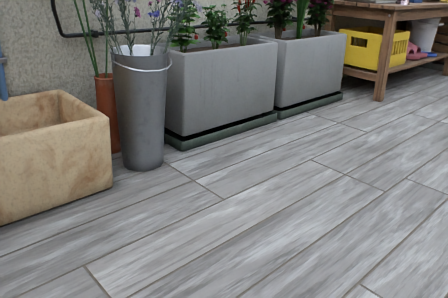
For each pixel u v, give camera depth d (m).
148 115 1.275
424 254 0.998
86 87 1.468
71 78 1.421
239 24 1.733
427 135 1.778
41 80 1.350
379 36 2.191
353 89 2.463
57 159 1.078
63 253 0.941
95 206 1.131
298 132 1.740
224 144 1.585
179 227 1.057
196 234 1.032
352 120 1.921
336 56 2.102
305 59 1.914
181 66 1.420
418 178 1.384
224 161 1.439
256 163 1.436
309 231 1.067
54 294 0.823
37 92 1.351
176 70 1.447
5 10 1.224
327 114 1.987
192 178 1.310
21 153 1.008
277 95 1.876
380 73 2.195
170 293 0.840
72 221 1.060
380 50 2.171
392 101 2.256
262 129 1.754
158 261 0.930
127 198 1.178
